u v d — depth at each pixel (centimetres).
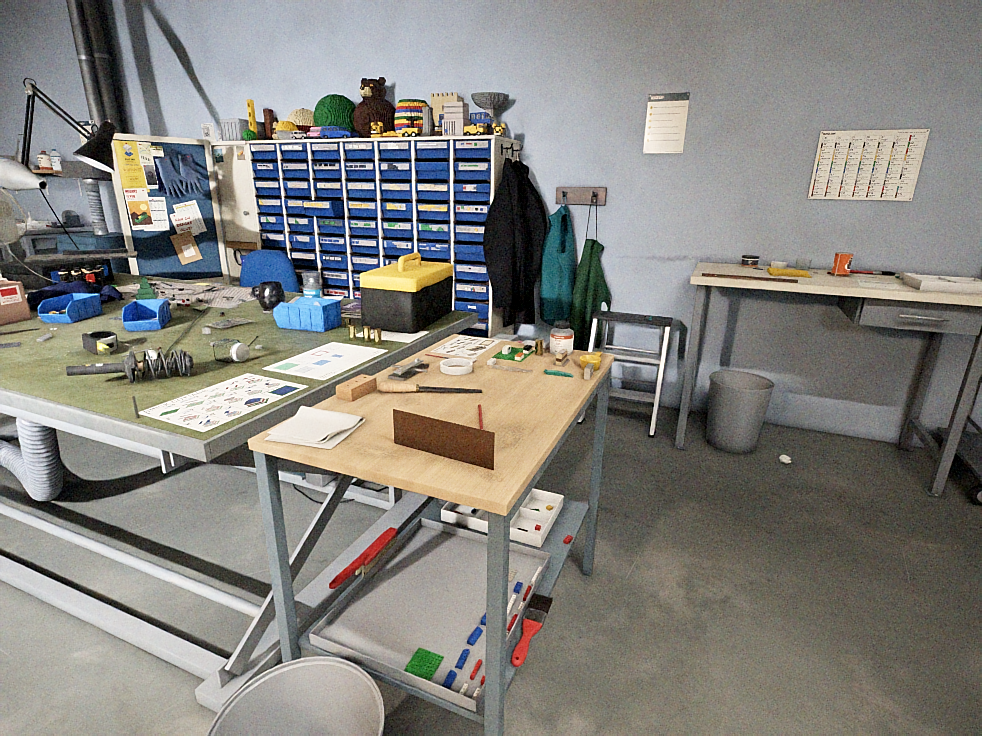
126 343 167.1
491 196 297.4
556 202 323.1
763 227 285.7
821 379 295.7
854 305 239.3
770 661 154.1
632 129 296.9
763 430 303.4
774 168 276.1
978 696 144.4
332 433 103.1
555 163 318.5
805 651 157.7
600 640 160.3
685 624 166.8
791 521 219.9
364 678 106.6
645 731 133.6
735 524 217.3
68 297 199.9
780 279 238.8
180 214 360.4
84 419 117.6
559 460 266.1
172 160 350.1
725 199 288.9
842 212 270.1
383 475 94.1
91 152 246.1
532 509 173.5
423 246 322.7
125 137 328.8
